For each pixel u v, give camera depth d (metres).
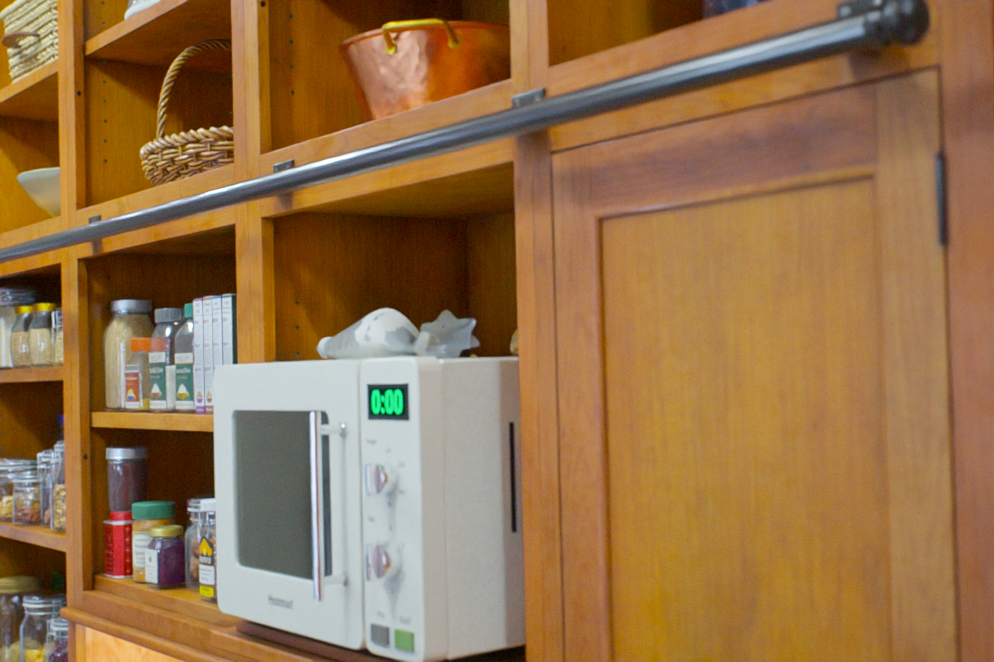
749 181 1.170
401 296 2.033
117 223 2.076
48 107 2.897
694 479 1.234
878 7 0.975
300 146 1.787
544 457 1.391
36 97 2.792
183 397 2.156
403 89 1.736
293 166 1.799
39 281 3.025
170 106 2.564
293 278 1.924
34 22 2.779
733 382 1.196
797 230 1.139
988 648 0.990
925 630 1.032
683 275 1.244
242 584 1.750
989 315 0.988
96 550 2.447
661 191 1.255
